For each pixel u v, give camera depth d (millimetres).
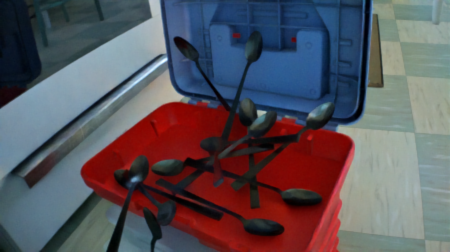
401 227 506
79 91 523
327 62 410
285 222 313
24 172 404
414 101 838
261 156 406
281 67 428
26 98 423
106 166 390
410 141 698
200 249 492
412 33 1286
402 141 701
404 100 848
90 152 566
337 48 390
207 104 465
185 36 485
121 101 594
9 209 402
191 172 391
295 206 330
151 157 422
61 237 538
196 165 354
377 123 771
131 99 671
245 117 424
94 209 601
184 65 495
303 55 407
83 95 532
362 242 492
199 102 471
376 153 677
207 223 320
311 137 388
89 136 562
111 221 572
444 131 713
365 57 376
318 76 408
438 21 1354
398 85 921
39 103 446
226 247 267
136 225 438
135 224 436
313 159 391
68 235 542
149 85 727
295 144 406
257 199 335
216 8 451
